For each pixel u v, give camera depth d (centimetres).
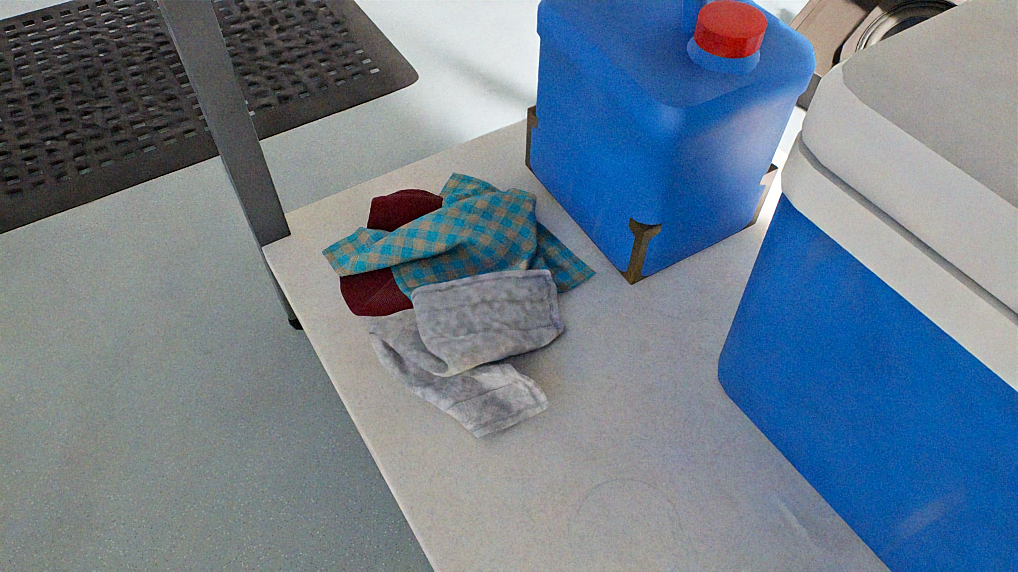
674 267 80.6
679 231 74.7
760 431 68.5
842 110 43.2
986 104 41.8
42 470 84.4
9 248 105.0
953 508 50.4
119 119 121.2
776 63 64.0
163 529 80.3
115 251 104.8
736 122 65.3
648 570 60.6
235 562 78.2
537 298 75.2
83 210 109.7
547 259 81.0
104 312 98.2
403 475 65.5
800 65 64.9
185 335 96.0
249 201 76.4
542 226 84.0
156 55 132.2
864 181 43.9
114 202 110.8
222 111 67.3
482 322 71.5
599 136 71.4
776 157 91.8
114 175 113.1
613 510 63.7
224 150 70.4
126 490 83.0
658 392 70.9
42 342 95.2
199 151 117.0
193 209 110.0
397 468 65.9
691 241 77.8
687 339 74.8
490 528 62.6
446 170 89.8
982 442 45.5
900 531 56.6
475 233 77.8
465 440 67.7
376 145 119.2
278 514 81.4
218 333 96.3
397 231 79.1
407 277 78.3
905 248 43.4
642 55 64.1
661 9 68.6
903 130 40.8
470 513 63.4
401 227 79.5
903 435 51.4
